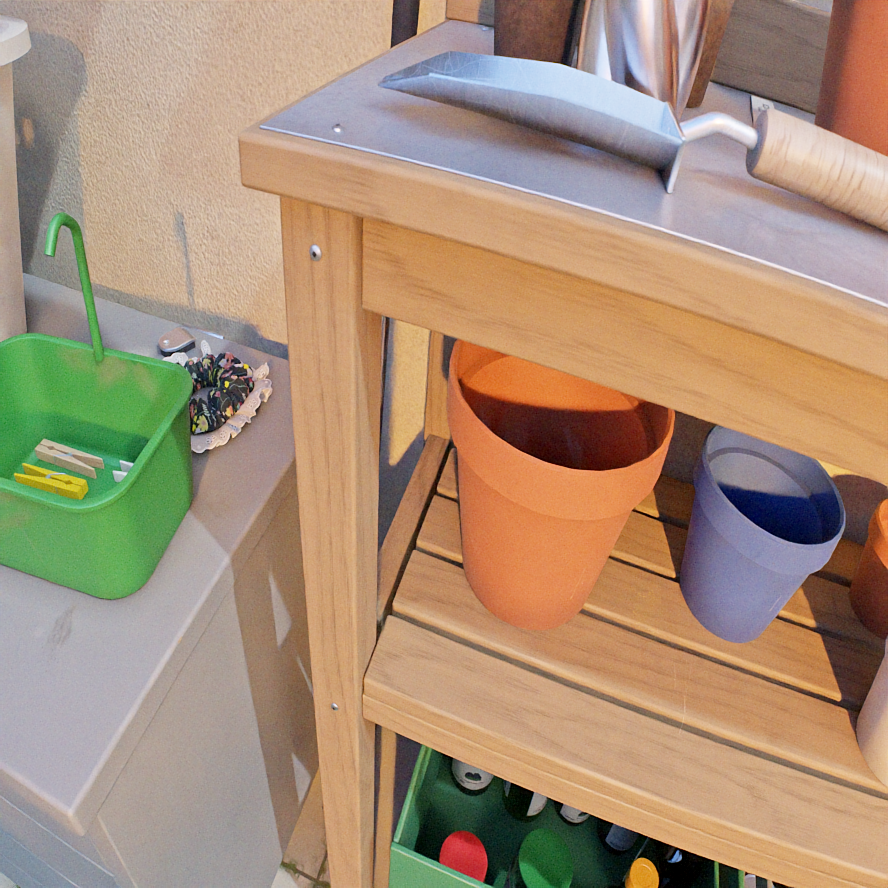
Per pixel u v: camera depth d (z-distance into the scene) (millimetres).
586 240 229
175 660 439
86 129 716
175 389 499
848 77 276
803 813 412
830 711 471
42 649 417
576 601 490
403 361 727
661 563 566
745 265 215
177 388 497
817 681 490
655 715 469
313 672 463
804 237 242
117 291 829
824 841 398
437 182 238
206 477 551
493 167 249
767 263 217
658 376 269
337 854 624
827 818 409
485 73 290
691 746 444
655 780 424
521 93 248
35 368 515
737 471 539
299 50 589
